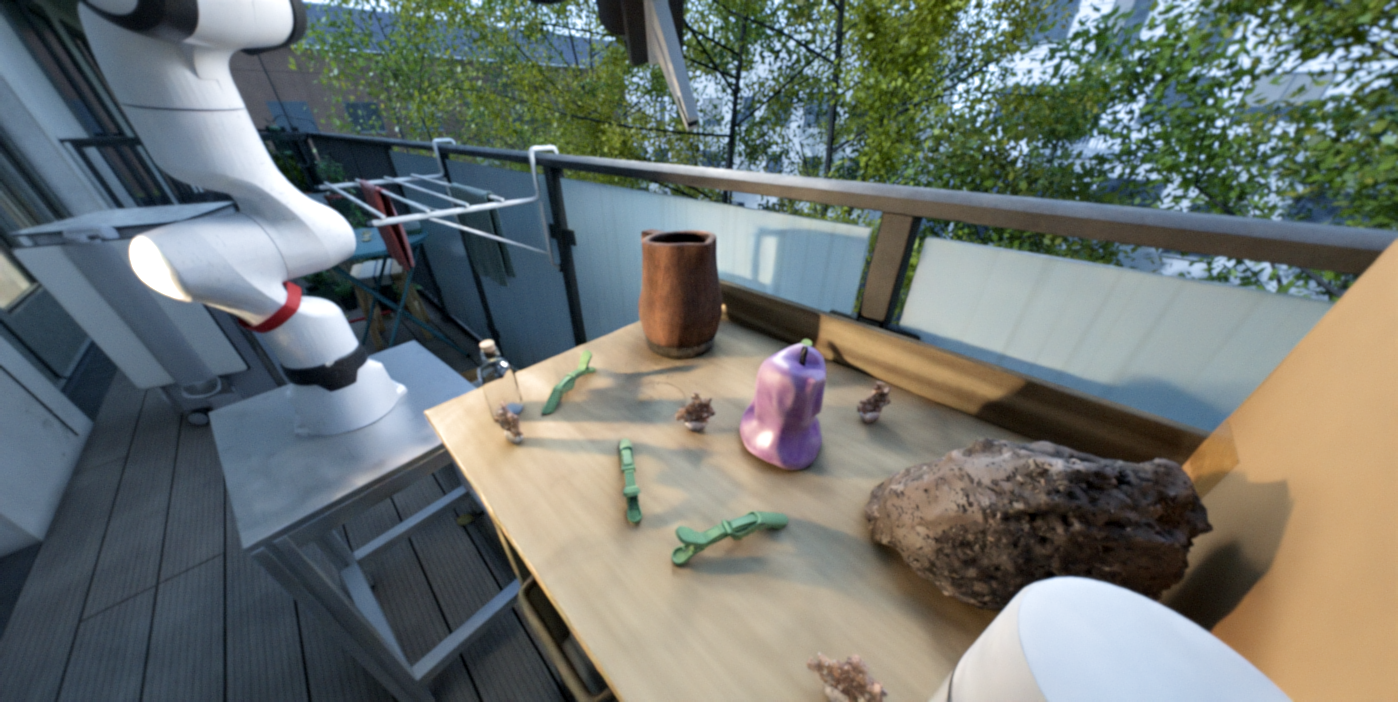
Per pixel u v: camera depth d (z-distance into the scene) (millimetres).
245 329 1695
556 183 1067
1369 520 183
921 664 268
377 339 2326
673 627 290
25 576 1207
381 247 1747
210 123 501
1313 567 198
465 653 1016
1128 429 388
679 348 592
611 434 467
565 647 809
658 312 562
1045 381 427
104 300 1416
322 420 727
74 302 1388
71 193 3082
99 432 1768
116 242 1362
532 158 1051
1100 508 236
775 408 391
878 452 436
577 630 289
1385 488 184
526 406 515
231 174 532
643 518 369
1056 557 245
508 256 1182
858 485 398
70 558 1255
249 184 551
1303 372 273
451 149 1456
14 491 1309
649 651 277
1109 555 238
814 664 246
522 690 949
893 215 506
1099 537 237
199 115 492
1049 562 248
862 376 562
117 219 1495
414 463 690
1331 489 209
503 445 454
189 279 532
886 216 512
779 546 343
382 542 1136
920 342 503
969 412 486
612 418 492
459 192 1205
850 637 283
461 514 1374
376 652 756
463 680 967
